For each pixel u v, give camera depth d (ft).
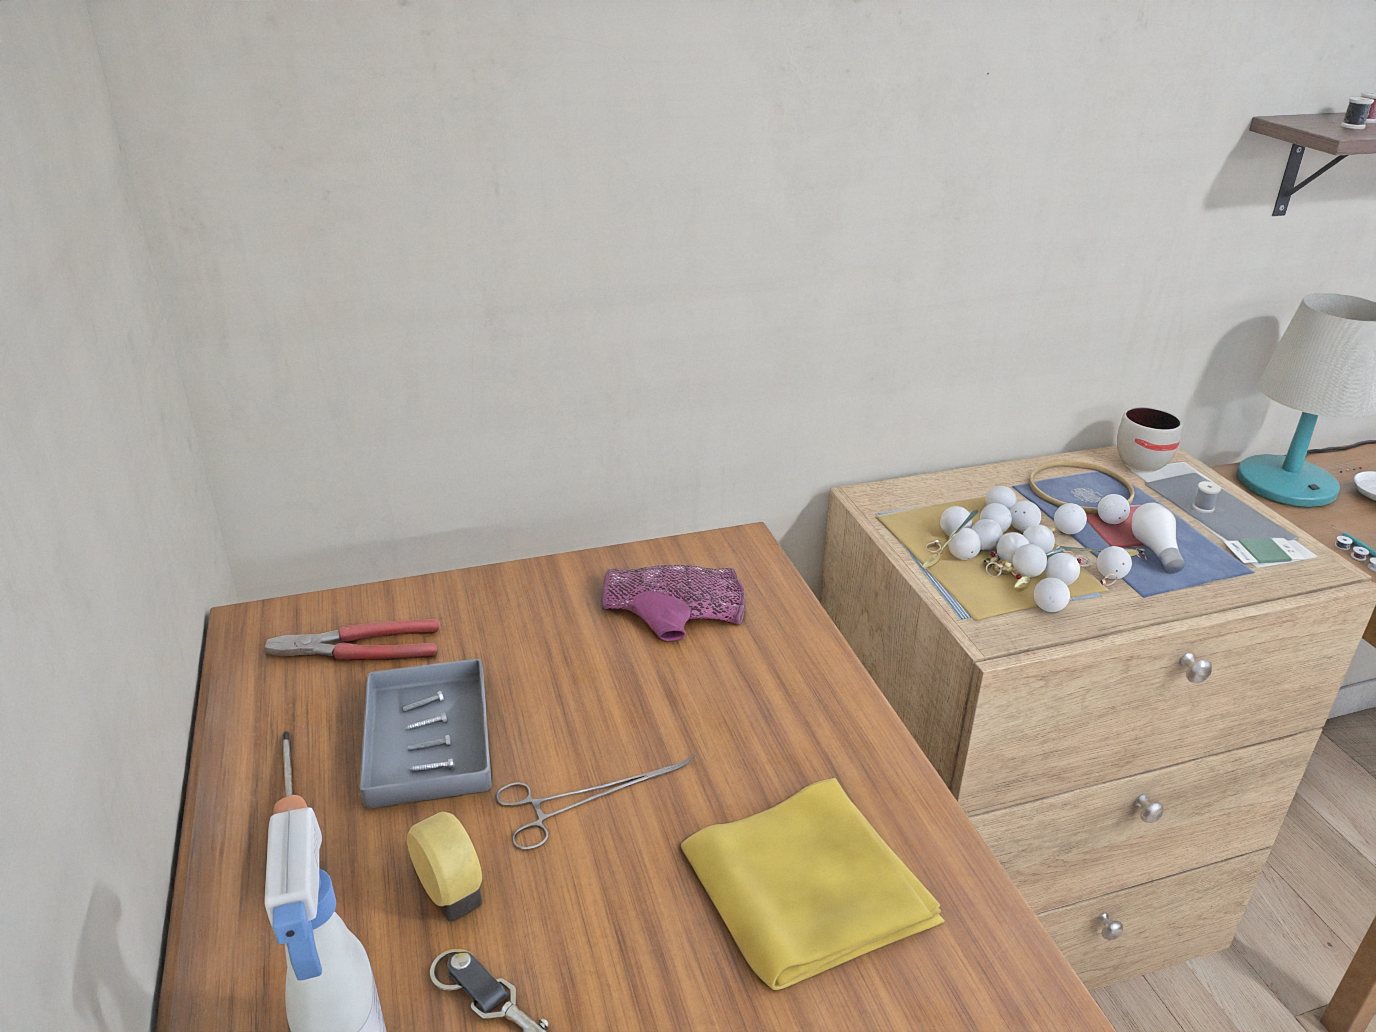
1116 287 5.177
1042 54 4.445
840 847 2.874
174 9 3.430
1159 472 5.356
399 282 4.094
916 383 5.093
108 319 3.053
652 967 2.589
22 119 2.520
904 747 3.261
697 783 3.115
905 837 2.955
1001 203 4.743
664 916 2.716
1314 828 6.795
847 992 2.540
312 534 4.510
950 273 4.843
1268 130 4.846
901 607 4.585
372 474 4.458
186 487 3.804
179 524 3.595
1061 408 5.456
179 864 2.826
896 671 4.729
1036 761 4.382
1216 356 5.610
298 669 3.520
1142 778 4.688
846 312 4.777
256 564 4.499
